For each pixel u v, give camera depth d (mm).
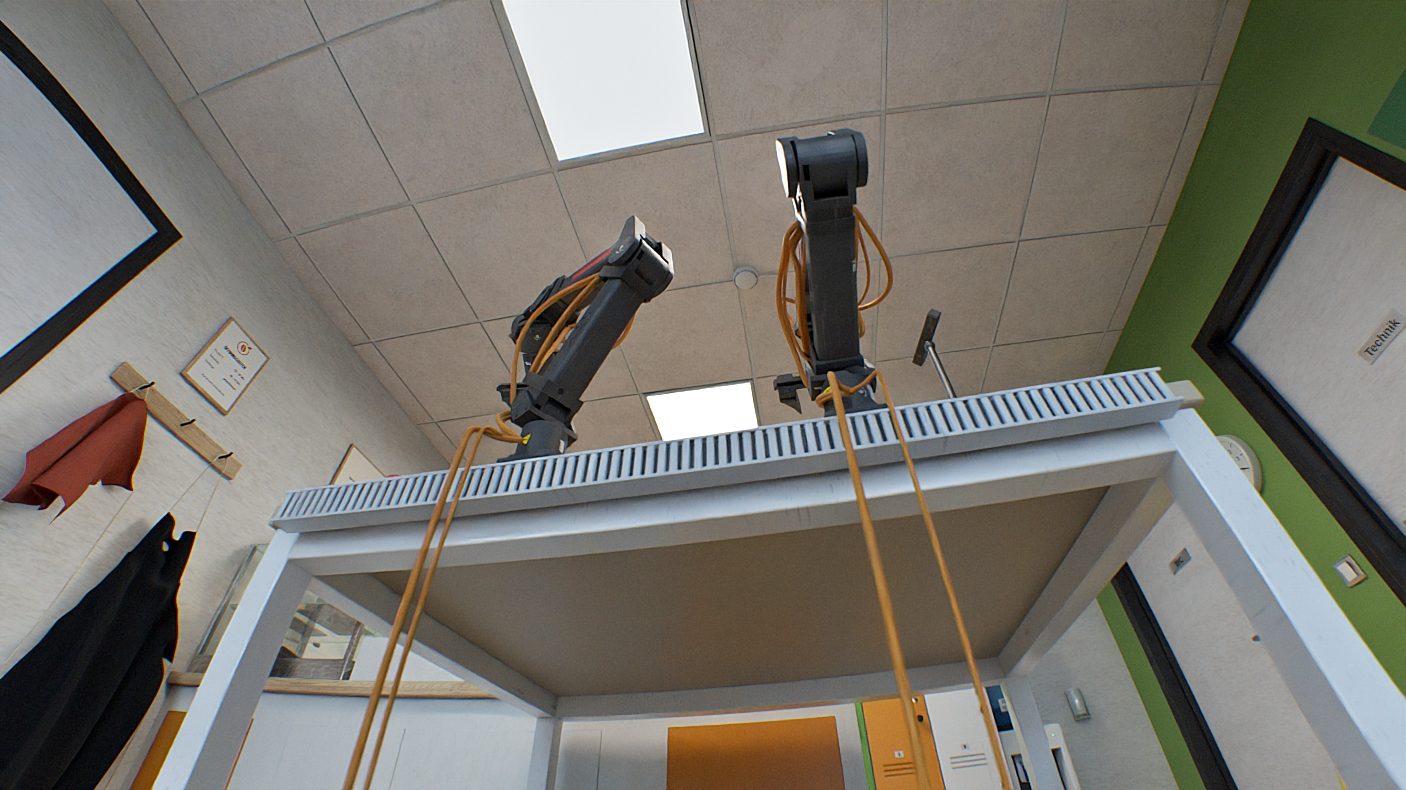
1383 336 1360
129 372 1430
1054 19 1587
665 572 700
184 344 1650
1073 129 1857
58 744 1048
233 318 1850
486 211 2045
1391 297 1322
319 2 1463
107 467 1340
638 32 1615
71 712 1092
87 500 1273
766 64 1702
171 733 1300
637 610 793
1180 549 2449
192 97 1613
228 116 1680
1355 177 1369
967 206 2091
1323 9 1271
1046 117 1829
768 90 1764
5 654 1033
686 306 2422
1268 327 1807
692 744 1162
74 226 1290
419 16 1532
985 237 2196
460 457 526
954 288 2386
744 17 1597
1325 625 333
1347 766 296
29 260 1170
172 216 1623
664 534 533
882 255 658
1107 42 1630
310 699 1349
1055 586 758
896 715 2489
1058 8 1562
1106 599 2994
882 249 652
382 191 1953
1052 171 1980
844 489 507
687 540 544
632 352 2612
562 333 909
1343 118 1292
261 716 1324
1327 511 1528
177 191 1643
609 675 1040
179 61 1525
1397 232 1275
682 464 514
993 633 942
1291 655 343
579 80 1713
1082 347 2669
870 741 2428
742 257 2246
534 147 1874
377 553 558
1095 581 677
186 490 1599
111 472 1350
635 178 1979
